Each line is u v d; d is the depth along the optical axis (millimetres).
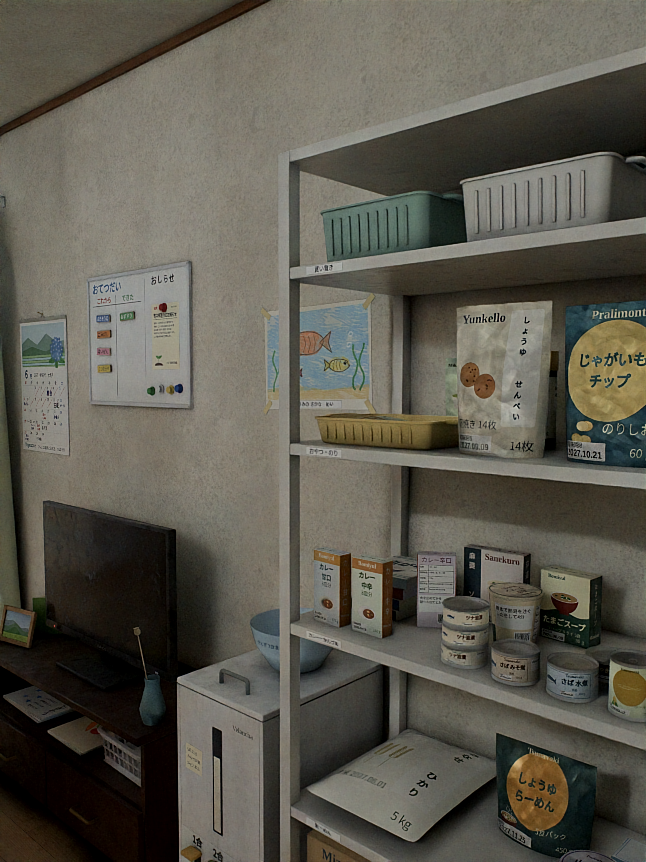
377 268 1391
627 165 1192
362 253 1487
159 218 2548
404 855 1457
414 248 1402
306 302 2099
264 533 2272
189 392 2466
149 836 2086
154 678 2155
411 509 1889
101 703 2262
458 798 1572
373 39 1890
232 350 2326
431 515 1849
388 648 1446
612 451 1164
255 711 1664
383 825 1482
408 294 1814
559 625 1482
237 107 2250
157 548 2246
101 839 2202
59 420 3089
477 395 1325
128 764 2217
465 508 1780
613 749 1566
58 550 2668
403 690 1914
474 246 1242
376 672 1935
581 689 1203
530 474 1196
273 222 2171
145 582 2300
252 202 2228
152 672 2302
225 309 2339
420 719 1906
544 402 1272
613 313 1189
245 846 1708
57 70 2687
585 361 1210
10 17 2294
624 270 1411
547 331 1264
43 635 2861
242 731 1692
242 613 2363
